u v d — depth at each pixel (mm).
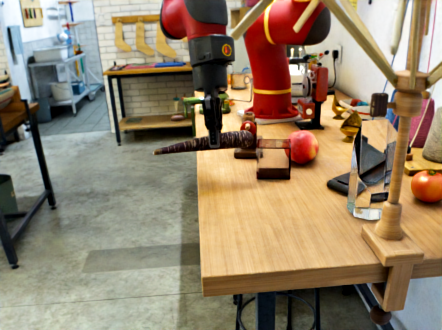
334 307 1969
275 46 1384
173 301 2023
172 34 946
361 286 1800
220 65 873
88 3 6769
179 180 3403
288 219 818
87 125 5137
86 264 2319
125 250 2446
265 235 763
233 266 675
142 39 4260
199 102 1622
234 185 972
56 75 6189
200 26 839
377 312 763
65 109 6089
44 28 5794
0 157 4121
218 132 913
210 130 903
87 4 6775
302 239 749
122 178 3472
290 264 678
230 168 1073
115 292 2090
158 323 1884
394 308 713
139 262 2331
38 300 2036
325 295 2050
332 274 680
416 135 1152
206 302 2014
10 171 3727
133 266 2296
